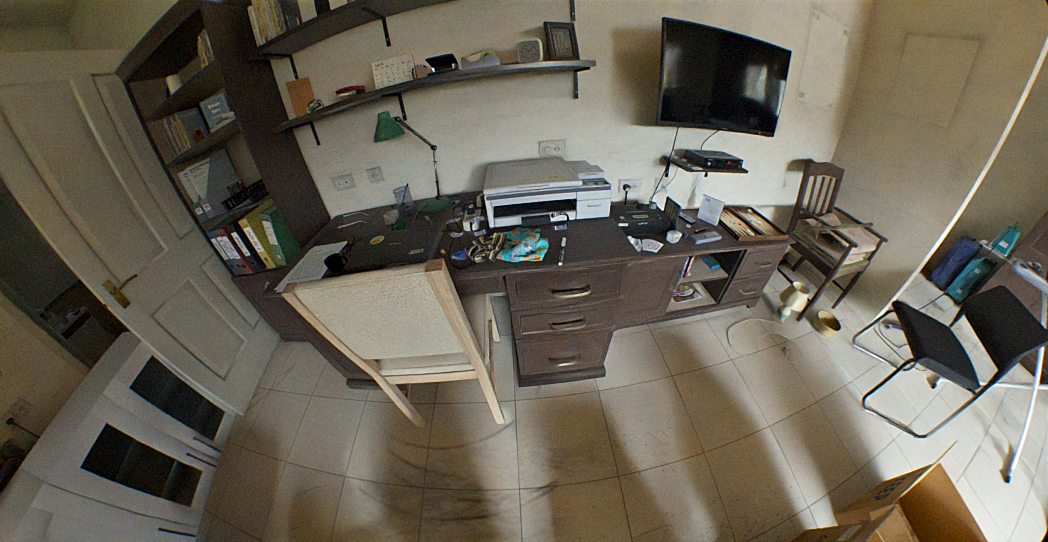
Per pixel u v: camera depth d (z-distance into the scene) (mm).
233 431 924
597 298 839
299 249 1124
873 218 833
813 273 1358
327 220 1248
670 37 660
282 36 559
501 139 1109
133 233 542
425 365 800
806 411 761
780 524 469
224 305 1073
